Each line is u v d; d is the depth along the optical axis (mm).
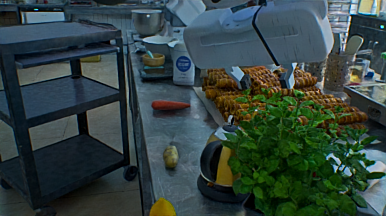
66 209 2047
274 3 394
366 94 1263
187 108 1370
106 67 5141
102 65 5247
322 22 378
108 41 1968
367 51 1998
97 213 2018
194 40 472
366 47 4553
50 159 2220
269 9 394
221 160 783
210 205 795
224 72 1428
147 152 1030
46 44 1628
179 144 1078
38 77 4581
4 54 1493
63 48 1864
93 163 2185
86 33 1814
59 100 1926
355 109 1189
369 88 1332
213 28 433
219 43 459
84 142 2451
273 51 421
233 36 440
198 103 1426
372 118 1271
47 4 4907
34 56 1677
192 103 1425
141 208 2070
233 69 485
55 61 1640
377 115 1244
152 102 1328
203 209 781
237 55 453
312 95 1305
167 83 1678
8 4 4797
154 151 1033
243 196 810
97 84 2214
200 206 791
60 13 4993
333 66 1577
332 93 1582
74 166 2147
